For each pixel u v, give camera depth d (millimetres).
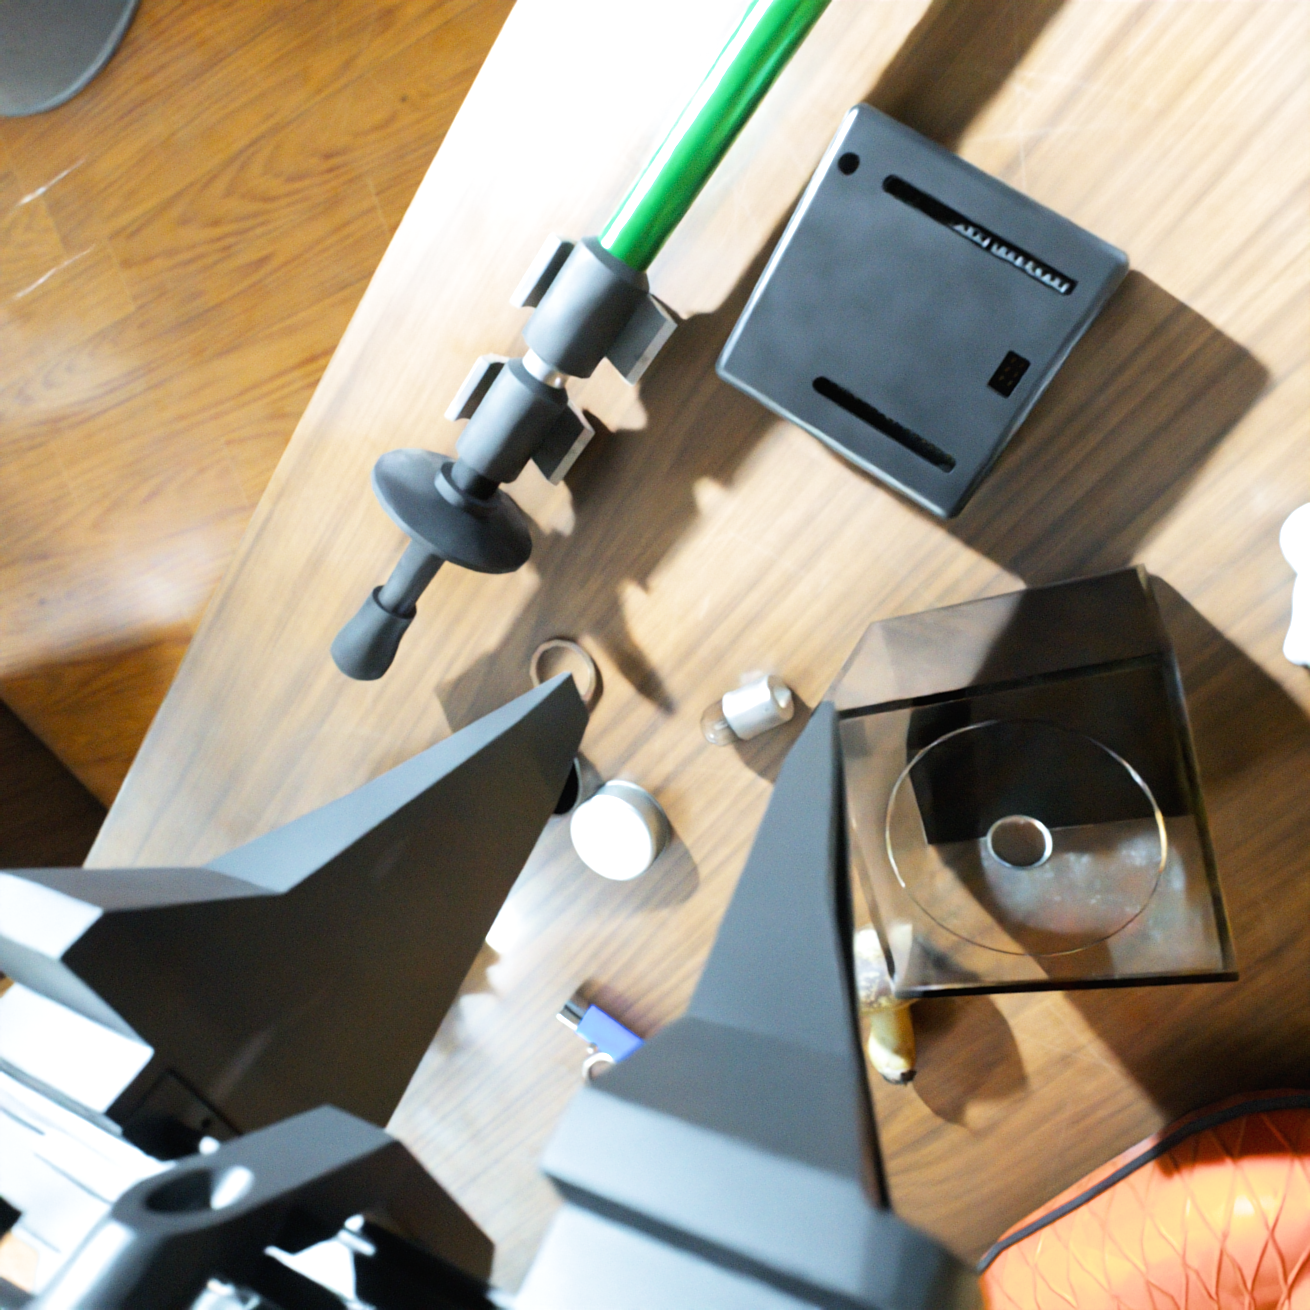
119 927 98
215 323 1254
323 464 344
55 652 1593
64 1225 102
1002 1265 309
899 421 239
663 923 352
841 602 289
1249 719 256
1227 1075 290
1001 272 220
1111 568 257
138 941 100
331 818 127
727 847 331
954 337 228
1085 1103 311
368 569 351
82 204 1275
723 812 328
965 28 230
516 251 291
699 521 297
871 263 230
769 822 111
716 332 277
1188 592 252
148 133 1200
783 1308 59
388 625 311
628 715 329
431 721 363
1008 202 215
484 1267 101
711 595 304
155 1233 68
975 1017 317
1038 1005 307
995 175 238
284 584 369
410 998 134
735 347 248
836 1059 80
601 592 318
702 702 317
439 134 1058
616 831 332
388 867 126
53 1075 103
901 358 234
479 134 284
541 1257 65
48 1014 111
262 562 369
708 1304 60
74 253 1307
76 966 94
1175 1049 294
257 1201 74
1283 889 267
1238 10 210
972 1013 316
